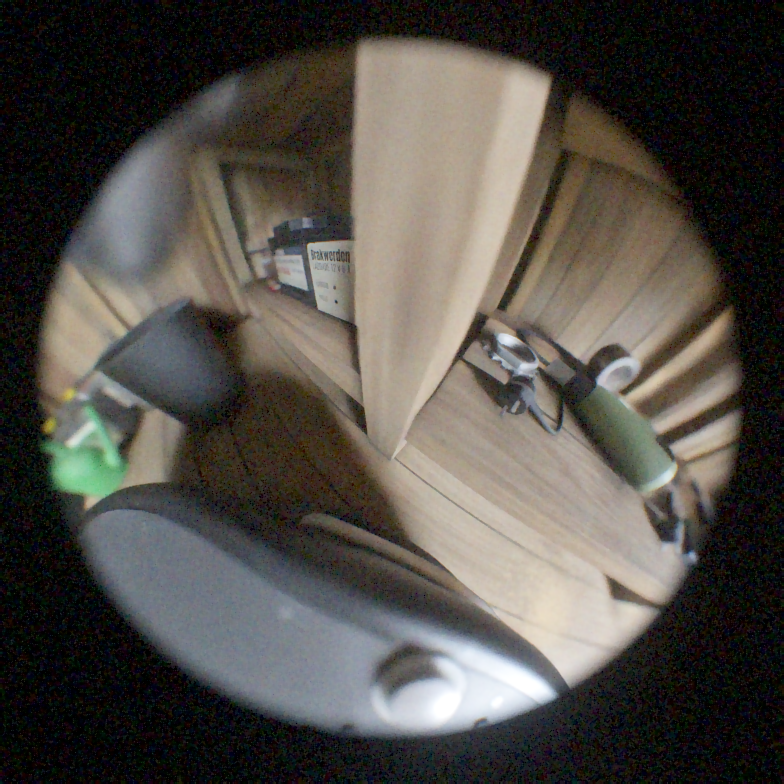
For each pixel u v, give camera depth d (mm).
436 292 62
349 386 249
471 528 237
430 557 146
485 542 215
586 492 96
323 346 217
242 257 439
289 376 456
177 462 220
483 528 235
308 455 315
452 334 88
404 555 104
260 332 616
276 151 210
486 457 131
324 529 113
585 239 172
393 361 113
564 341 373
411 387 117
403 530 237
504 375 212
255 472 268
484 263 61
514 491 116
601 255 164
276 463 291
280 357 510
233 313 635
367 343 121
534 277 316
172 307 195
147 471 167
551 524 105
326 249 169
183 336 179
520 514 138
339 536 111
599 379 216
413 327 83
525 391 143
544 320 391
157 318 176
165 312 188
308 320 266
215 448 277
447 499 280
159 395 155
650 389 164
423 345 86
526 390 144
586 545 73
